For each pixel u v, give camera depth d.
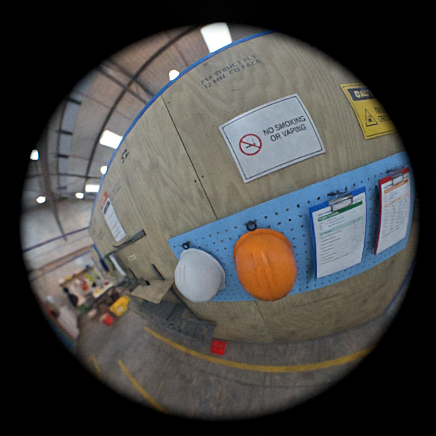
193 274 0.322
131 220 0.545
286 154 0.246
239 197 0.332
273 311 0.476
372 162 0.151
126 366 0.543
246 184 0.312
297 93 0.166
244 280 0.251
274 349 0.593
